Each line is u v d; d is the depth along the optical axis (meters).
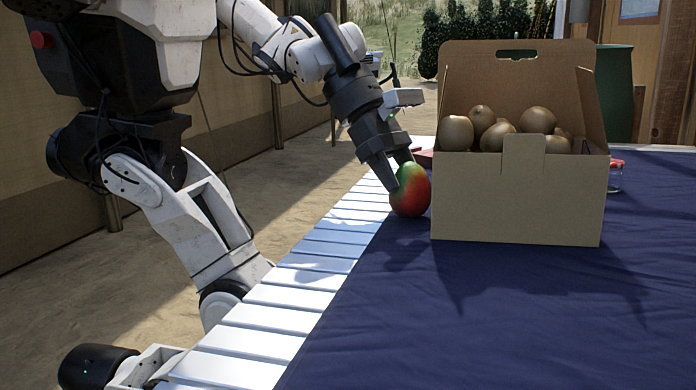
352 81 0.811
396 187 0.788
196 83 1.049
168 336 1.988
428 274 0.637
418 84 11.040
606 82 1.427
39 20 0.927
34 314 2.165
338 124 6.476
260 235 2.968
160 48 0.911
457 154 0.696
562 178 0.680
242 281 1.035
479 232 0.725
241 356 0.492
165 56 0.921
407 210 0.797
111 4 0.830
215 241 1.024
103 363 1.251
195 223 1.007
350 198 0.937
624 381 0.436
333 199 3.576
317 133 5.916
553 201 0.692
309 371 0.459
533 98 0.772
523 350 0.482
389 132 0.821
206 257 1.042
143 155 0.998
